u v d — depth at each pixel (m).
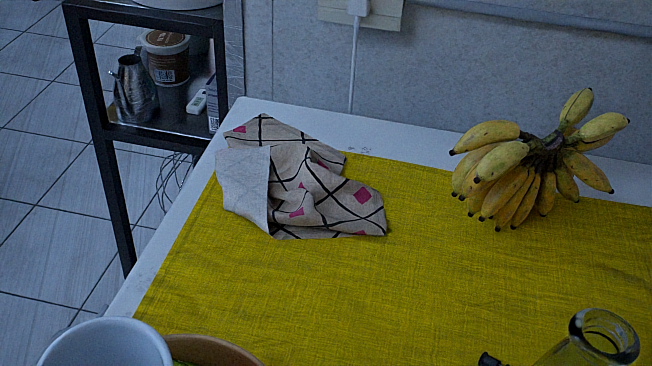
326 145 0.880
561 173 0.746
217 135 0.889
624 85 0.985
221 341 0.535
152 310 0.650
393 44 1.025
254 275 0.694
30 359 1.603
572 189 0.768
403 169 0.851
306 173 0.778
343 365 0.613
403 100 1.087
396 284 0.695
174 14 1.135
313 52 1.066
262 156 0.818
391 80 1.067
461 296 0.687
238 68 1.112
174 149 1.310
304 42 1.058
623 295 0.701
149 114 1.344
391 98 1.089
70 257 1.870
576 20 0.917
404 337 0.642
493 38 0.983
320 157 0.838
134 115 1.329
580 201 0.820
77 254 1.881
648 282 0.718
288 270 0.702
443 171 0.852
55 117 2.400
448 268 0.718
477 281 0.705
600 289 0.706
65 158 2.218
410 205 0.796
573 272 0.724
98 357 0.461
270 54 1.087
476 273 0.714
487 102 1.055
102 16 1.144
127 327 0.438
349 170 0.843
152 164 2.219
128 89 1.299
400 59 1.039
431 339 0.642
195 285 0.679
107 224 1.983
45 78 2.603
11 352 1.615
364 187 0.790
